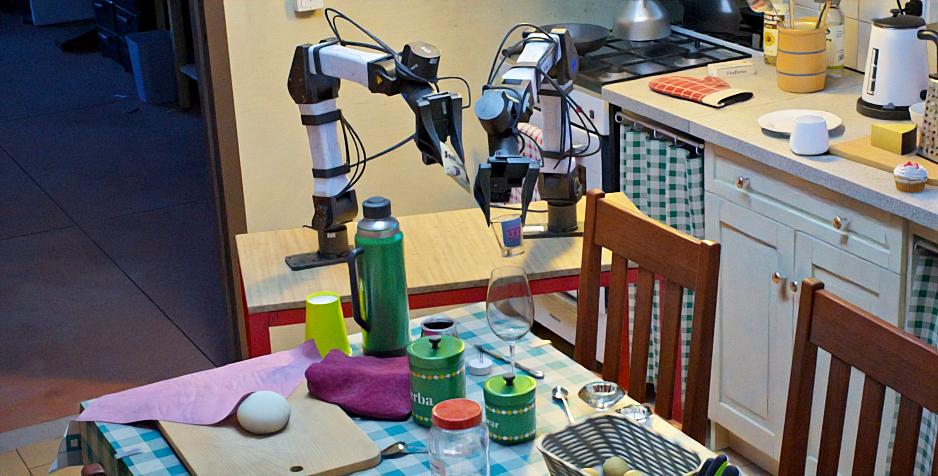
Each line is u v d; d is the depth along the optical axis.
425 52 3.003
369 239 2.865
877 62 3.766
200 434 2.659
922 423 3.430
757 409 3.900
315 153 3.311
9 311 5.261
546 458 2.423
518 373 2.866
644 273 2.969
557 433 2.477
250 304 3.182
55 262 5.672
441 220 3.595
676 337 2.909
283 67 4.394
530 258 3.348
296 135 4.470
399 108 4.600
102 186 6.469
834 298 2.558
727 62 4.248
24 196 6.394
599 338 4.479
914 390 2.396
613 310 3.068
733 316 3.909
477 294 3.265
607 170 4.297
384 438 2.654
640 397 3.022
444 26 4.594
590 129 4.293
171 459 2.619
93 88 7.963
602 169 4.288
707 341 2.836
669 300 2.912
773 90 4.064
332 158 3.299
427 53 3.001
